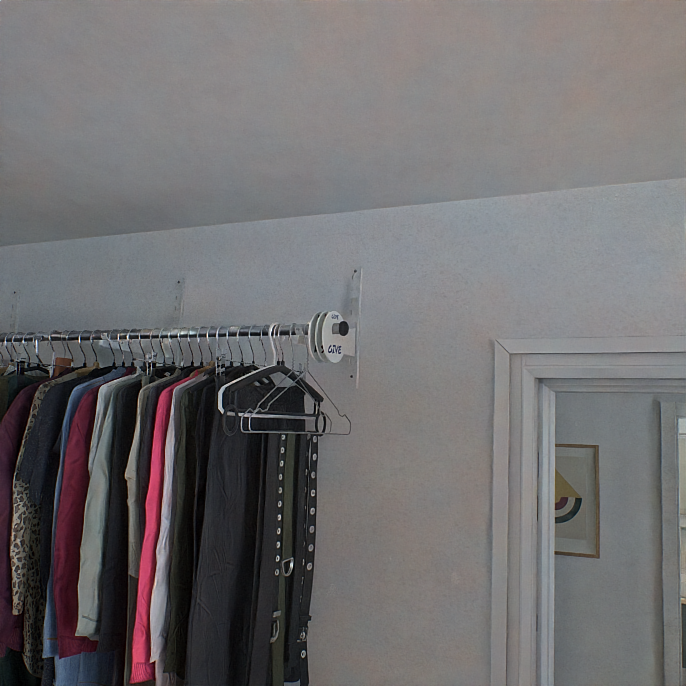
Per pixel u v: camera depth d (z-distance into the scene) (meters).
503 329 1.858
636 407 4.002
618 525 3.973
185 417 1.639
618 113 1.395
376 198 1.952
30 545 1.827
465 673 1.801
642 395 3.996
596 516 4.004
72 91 1.386
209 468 1.568
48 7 1.108
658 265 1.722
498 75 1.265
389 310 1.993
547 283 1.825
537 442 1.832
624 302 1.744
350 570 1.956
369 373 1.997
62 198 2.054
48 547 1.772
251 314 2.175
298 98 1.381
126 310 2.375
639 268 1.739
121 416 1.714
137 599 1.594
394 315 1.985
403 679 1.864
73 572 1.706
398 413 1.949
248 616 1.698
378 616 1.909
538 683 1.769
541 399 1.841
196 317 2.257
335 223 2.092
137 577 1.669
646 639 3.856
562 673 4.007
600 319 1.763
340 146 1.605
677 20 1.082
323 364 2.058
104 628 1.656
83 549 1.661
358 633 1.927
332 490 2.003
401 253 1.997
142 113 1.473
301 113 1.445
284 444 1.706
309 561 1.799
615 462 4.015
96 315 2.426
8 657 1.856
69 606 1.702
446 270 1.938
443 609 1.841
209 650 1.554
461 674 1.805
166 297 2.314
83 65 1.284
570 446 4.100
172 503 1.657
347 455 1.996
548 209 1.844
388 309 1.994
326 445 2.026
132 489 1.649
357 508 1.967
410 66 1.245
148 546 1.614
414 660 1.857
